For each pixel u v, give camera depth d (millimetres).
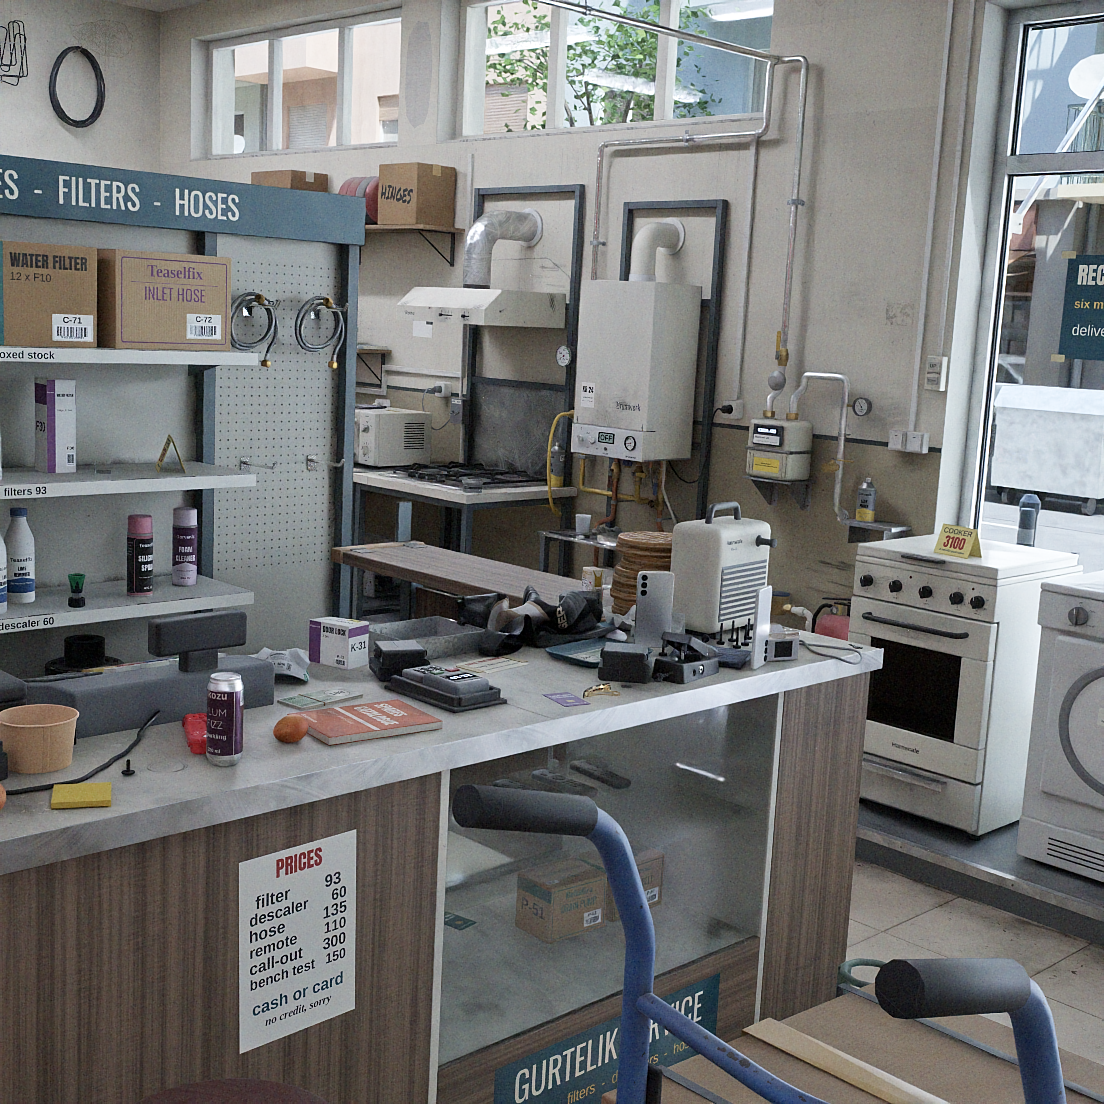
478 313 6111
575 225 6325
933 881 4375
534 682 2745
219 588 3935
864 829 4538
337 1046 2302
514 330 6722
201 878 2076
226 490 4172
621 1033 1347
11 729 2074
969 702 4376
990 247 5149
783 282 5607
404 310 6466
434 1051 2454
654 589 3063
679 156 5933
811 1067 1544
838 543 5514
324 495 4413
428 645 2865
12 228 3636
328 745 2289
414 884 2364
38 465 3679
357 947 2299
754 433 5529
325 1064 2290
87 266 3489
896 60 5183
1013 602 4375
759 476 5551
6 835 1850
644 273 5856
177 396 4020
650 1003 1318
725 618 3198
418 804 2344
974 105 4980
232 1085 1913
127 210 3771
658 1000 1319
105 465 3875
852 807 3250
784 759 3039
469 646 2944
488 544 6967
